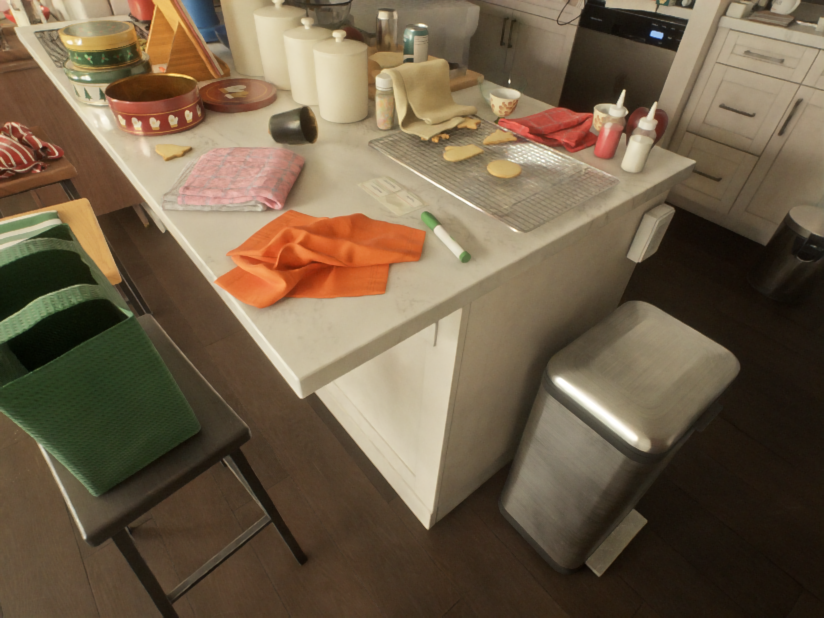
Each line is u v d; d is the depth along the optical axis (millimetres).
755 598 1237
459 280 709
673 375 933
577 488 1037
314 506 1380
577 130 1060
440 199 878
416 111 1058
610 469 928
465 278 713
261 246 749
